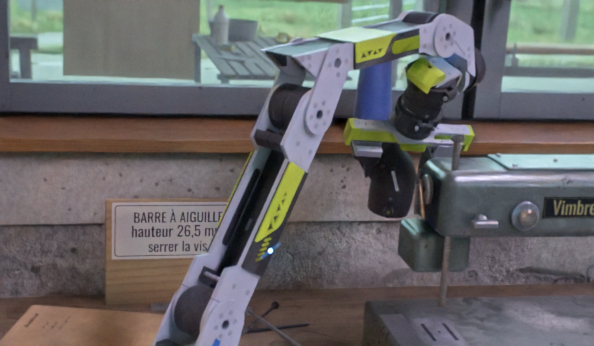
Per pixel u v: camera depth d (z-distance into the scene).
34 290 1.535
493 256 1.685
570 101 1.785
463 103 1.780
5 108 1.584
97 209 1.516
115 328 1.373
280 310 1.478
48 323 1.379
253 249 1.068
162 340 1.083
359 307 1.507
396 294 1.570
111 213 1.424
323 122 1.102
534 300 1.374
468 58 1.278
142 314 1.426
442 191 1.183
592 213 1.220
